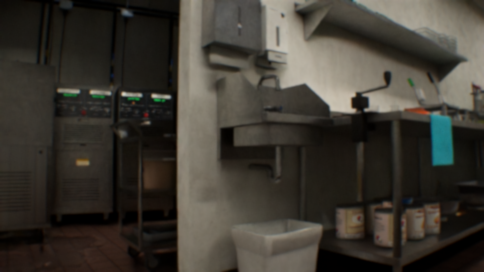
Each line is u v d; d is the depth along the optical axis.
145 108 3.808
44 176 2.687
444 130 1.667
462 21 3.865
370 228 1.905
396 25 2.289
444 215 2.136
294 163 1.996
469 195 2.740
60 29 4.112
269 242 1.417
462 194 2.734
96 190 3.507
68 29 4.155
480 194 2.693
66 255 2.341
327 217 2.136
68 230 3.174
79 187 3.437
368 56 2.536
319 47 2.204
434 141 1.587
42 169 2.682
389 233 1.600
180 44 1.732
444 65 3.217
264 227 1.732
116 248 2.593
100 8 3.680
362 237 1.810
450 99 3.425
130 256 2.389
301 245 1.532
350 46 2.408
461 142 3.533
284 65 2.005
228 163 1.727
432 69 3.209
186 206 1.602
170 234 2.220
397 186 1.456
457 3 3.823
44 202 2.670
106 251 2.496
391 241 1.593
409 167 2.792
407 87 2.866
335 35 2.315
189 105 1.621
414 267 2.039
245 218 1.764
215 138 1.693
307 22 2.103
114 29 3.735
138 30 4.559
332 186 2.182
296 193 1.989
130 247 2.356
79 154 3.463
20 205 2.560
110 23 4.397
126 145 3.699
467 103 3.728
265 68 1.916
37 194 2.643
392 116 1.457
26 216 2.580
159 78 4.642
